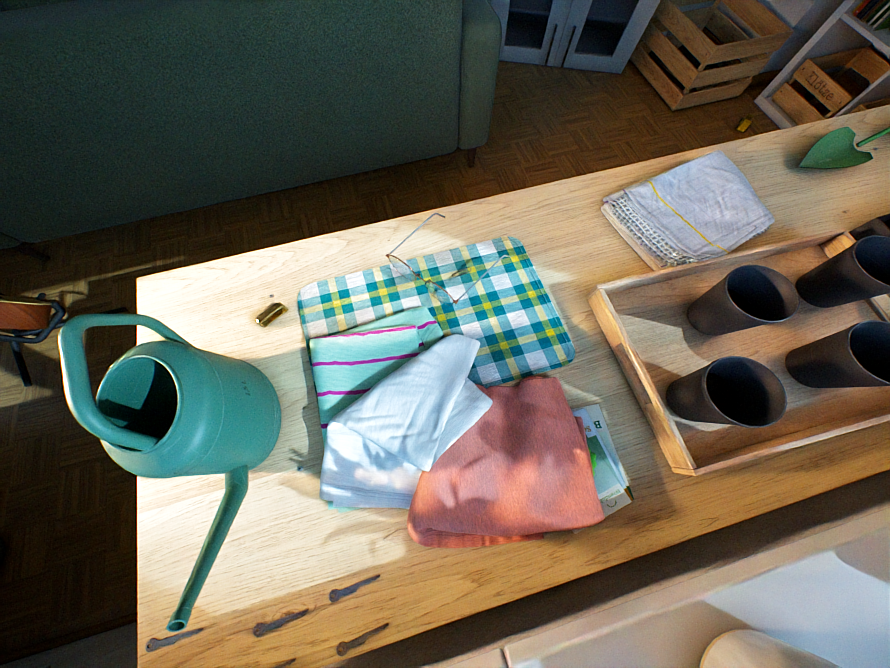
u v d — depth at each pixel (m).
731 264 0.493
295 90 1.018
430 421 0.394
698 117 1.687
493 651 0.291
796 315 0.468
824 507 0.456
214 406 0.312
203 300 0.490
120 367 0.310
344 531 0.383
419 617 0.354
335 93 1.056
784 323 0.464
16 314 1.011
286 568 0.370
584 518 0.363
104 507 1.071
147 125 0.995
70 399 0.241
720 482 0.398
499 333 0.465
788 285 0.395
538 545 0.376
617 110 1.709
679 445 0.377
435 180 1.551
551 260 0.511
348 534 0.381
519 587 0.362
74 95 0.880
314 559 0.373
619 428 0.421
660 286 0.486
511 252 0.513
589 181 0.566
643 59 1.758
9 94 0.843
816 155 0.564
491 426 0.409
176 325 0.476
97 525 1.053
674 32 1.562
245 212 1.492
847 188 0.557
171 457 0.287
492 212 0.544
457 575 0.367
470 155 1.505
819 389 0.431
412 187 1.537
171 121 1.003
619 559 0.371
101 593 0.989
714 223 0.498
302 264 0.511
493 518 0.371
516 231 0.530
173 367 0.310
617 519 0.385
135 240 1.442
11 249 1.430
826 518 0.428
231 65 0.916
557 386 0.427
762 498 0.392
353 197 1.518
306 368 0.452
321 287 0.493
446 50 1.033
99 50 0.816
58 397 1.200
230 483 0.353
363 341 0.446
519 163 1.585
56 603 0.981
